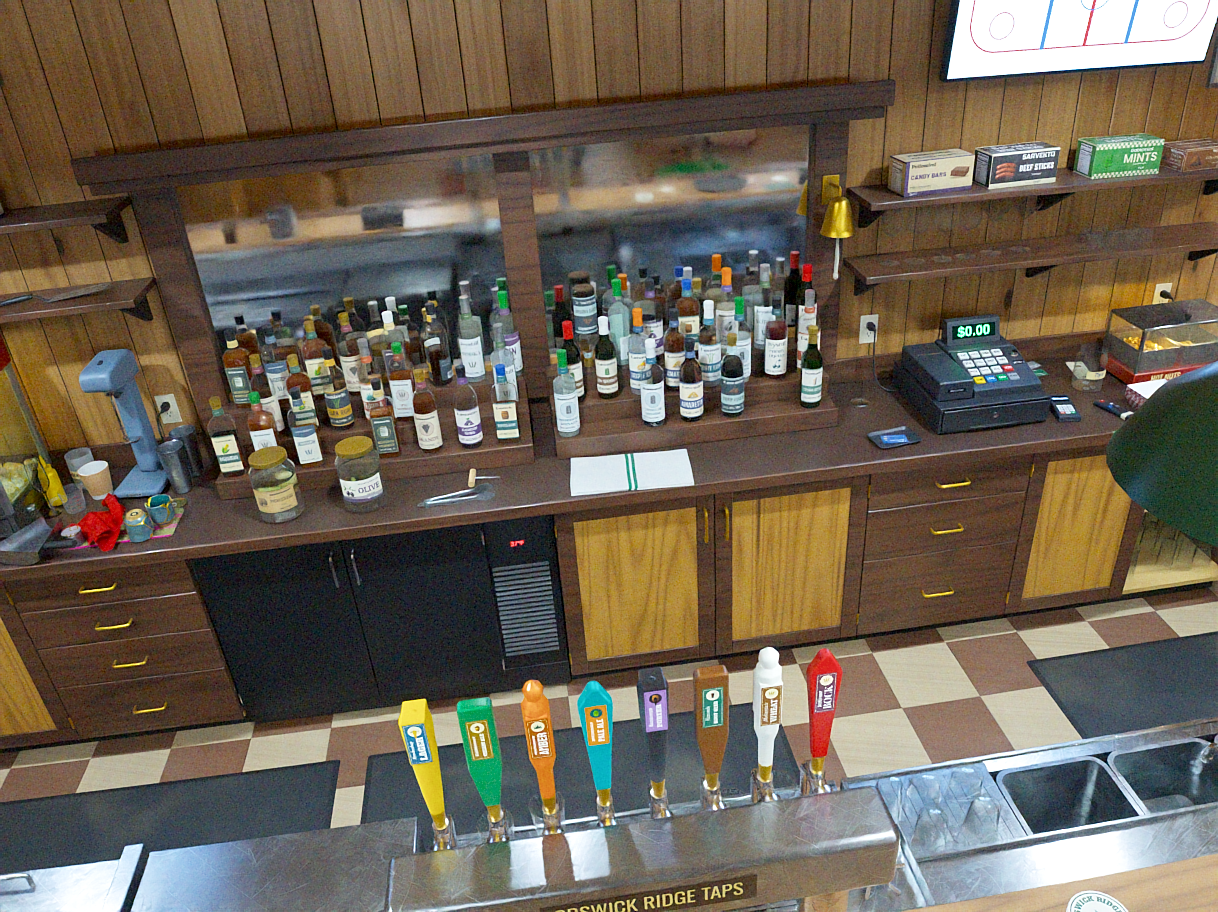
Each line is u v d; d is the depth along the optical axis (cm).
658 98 308.8
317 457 320.5
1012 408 324.9
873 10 303.1
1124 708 329.6
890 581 345.7
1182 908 153.5
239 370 324.1
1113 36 304.6
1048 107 326.0
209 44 284.1
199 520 312.0
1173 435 85.4
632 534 321.6
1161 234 344.7
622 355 339.4
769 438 333.9
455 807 313.3
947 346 346.1
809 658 364.8
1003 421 327.1
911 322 361.3
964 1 291.7
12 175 295.2
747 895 128.5
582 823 215.0
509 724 345.5
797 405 338.2
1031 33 300.7
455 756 332.9
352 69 293.0
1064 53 306.2
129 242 310.3
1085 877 162.7
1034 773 219.7
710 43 302.2
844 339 361.4
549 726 127.7
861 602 349.0
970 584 351.4
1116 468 91.4
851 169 328.6
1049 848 168.4
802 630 352.8
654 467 320.9
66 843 309.3
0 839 312.1
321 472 321.5
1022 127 328.3
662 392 325.5
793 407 337.1
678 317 336.0
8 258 307.7
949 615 357.9
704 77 307.3
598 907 125.7
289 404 333.3
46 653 315.5
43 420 337.3
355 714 355.0
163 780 332.0
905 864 169.5
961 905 157.5
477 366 334.6
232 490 320.7
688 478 312.6
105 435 343.2
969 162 313.9
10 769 340.7
